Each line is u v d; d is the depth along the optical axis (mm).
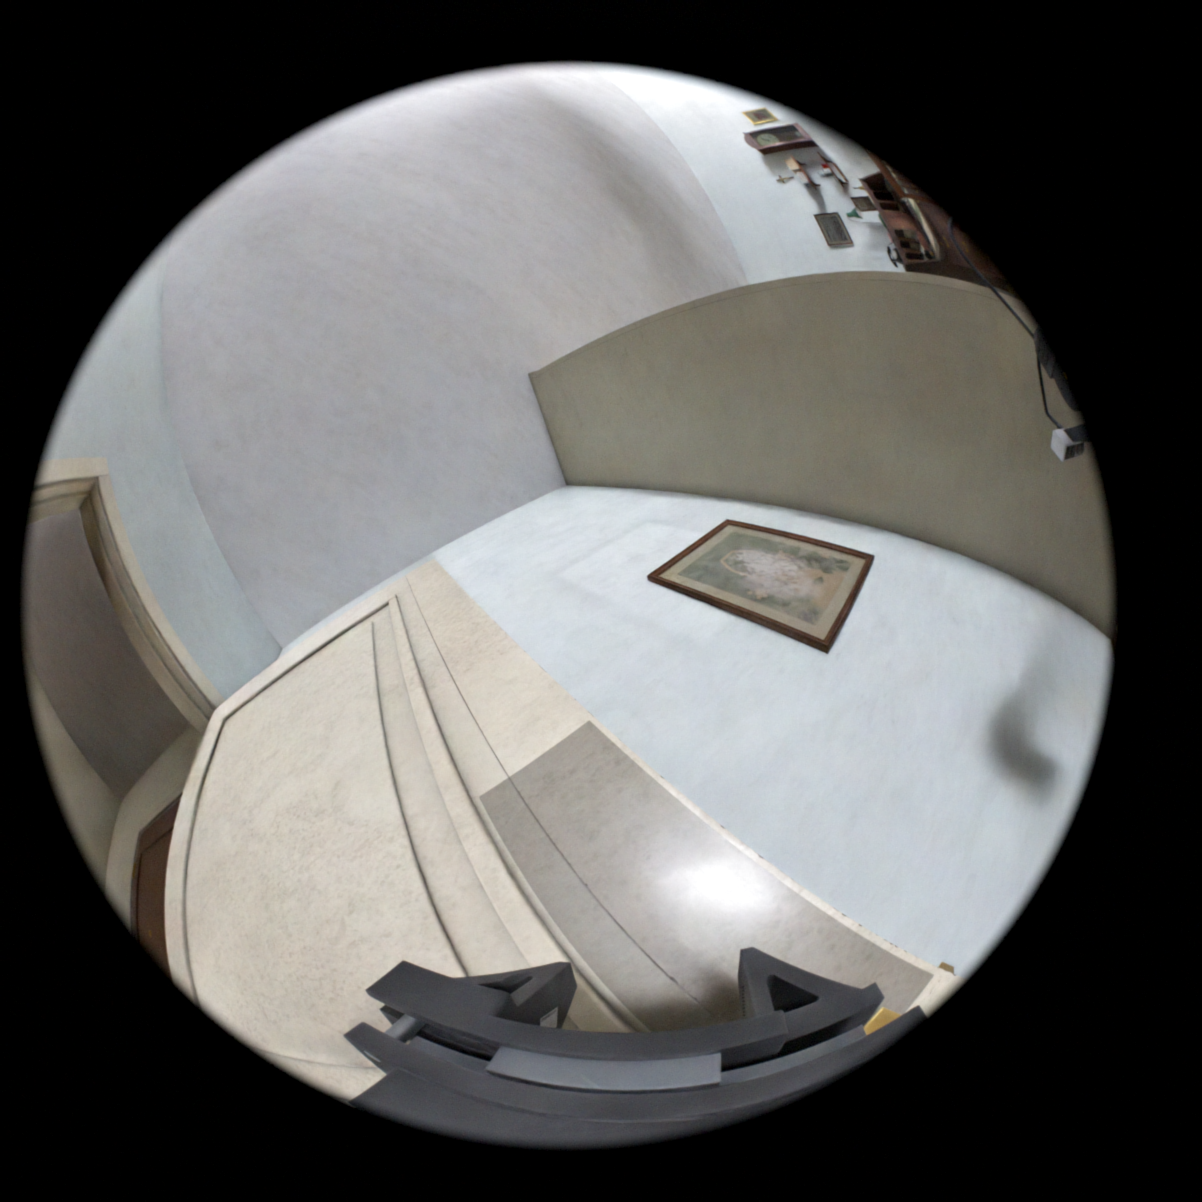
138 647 352
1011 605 225
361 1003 72
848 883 158
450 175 597
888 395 379
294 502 1042
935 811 151
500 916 139
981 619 263
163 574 478
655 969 98
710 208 1359
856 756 259
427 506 1379
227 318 483
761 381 627
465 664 385
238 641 831
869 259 772
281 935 106
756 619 487
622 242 1266
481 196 771
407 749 292
